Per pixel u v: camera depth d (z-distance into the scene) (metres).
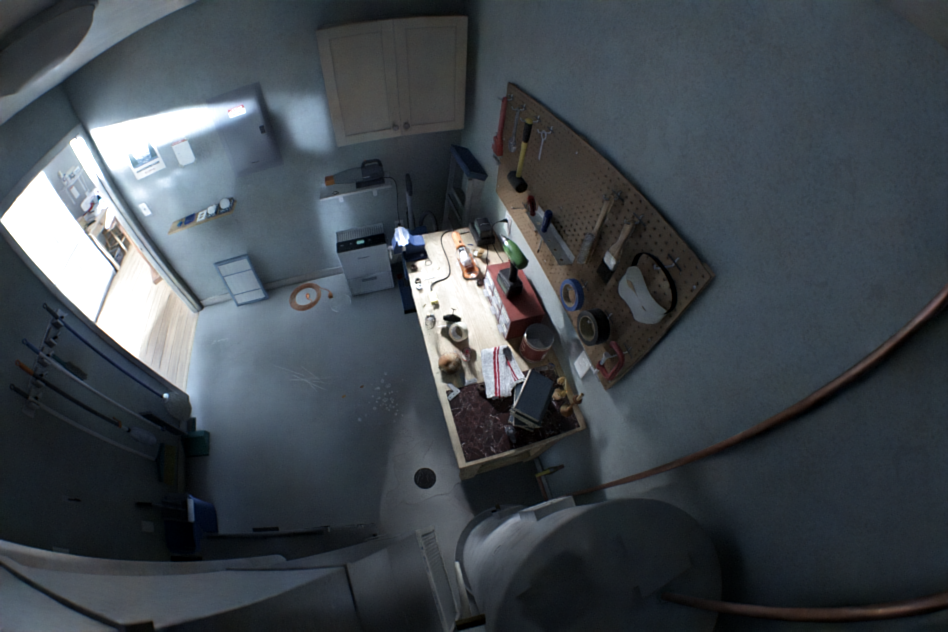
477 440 1.242
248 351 2.440
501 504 1.848
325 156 1.993
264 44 1.258
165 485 1.543
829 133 0.228
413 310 2.640
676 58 0.462
